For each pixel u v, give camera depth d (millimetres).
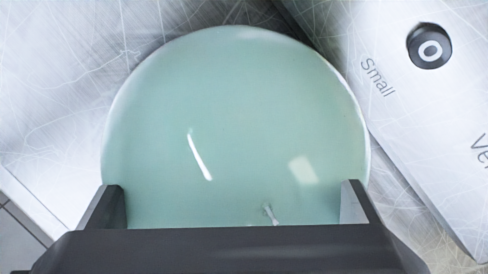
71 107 320
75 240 172
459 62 291
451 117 307
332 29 296
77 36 313
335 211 239
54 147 324
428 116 309
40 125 319
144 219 236
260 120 224
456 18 280
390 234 175
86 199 333
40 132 320
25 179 325
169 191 227
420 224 377
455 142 314
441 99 303
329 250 165
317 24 296
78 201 333
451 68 293
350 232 173
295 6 294
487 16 277
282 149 224
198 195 223
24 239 1252
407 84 303
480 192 326
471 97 299
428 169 326
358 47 298
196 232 175
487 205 330
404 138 319
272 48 245
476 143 307
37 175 325
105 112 324
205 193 223
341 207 238
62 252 167
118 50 318
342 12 290
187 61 240
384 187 367
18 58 310
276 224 208
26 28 307
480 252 347
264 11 328
